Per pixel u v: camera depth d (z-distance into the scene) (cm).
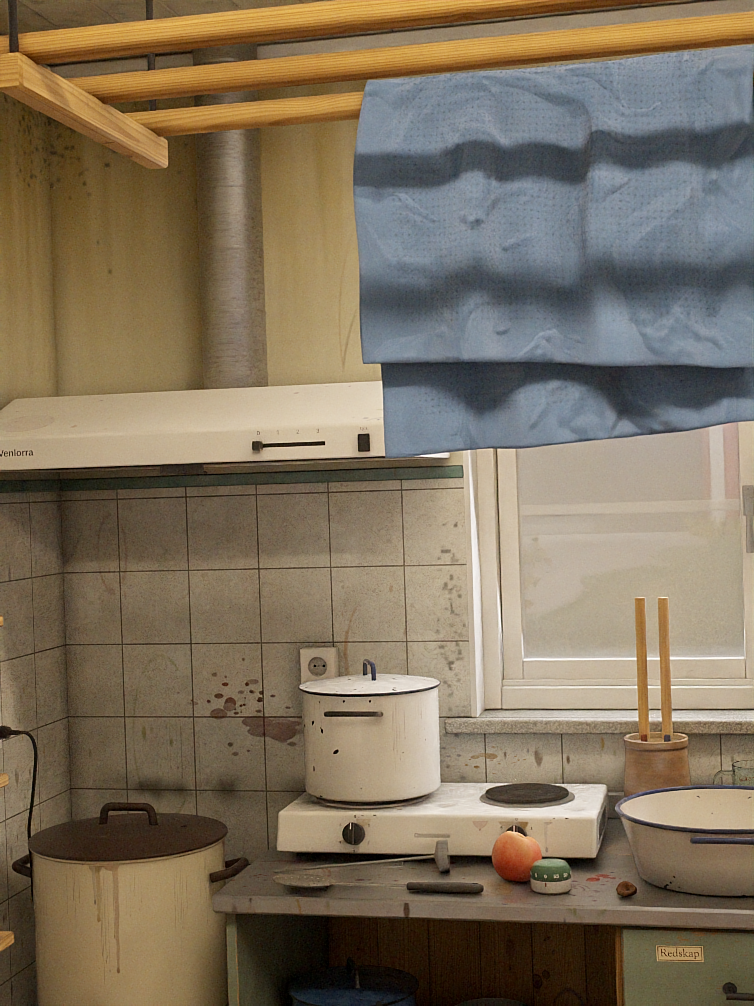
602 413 156.3
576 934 297.2
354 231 306.9
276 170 310.3
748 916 230.3
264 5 284.2
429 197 156.8
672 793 267.1
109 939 266.8
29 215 311.2
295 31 129.4
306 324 309.4
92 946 267.3
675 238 150.4
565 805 269.6
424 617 304.8
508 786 281.4
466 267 153.9
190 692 316.0
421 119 156.5
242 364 295.4
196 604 315.4
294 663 310.9
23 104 310.0
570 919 236.2
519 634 314.0
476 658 303.6
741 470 303.7
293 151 309.5
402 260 157.5
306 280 309.3
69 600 321.6
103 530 319.7
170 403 282.1
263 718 312.6
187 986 271.2
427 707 275.9
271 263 310.8
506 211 154.8
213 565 314.5
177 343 315.5
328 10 128.3
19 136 307.8
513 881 251.4
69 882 268.7
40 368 314.1
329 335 308.4
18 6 280.0
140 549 318.0
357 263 306.9
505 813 264.8
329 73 144.0
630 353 151.0
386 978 272.7
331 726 272.7
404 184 157.1
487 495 311.8
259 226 298.9
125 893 266.9
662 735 283.6
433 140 156.5
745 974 232.4
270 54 308.2
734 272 149.6
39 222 315.8
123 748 319.4
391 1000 263.2
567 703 308.8
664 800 266.2
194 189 314.2
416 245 157.2
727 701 301.8
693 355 149.7
